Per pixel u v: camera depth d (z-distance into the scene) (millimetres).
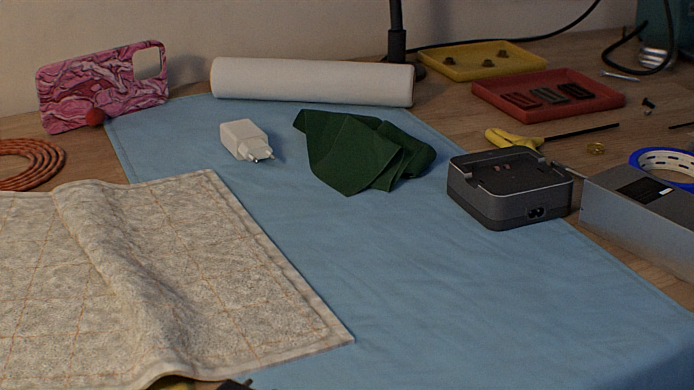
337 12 1107
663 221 625
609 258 654
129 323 561
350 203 742
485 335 564
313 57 1121
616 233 672
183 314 557
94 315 573
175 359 507
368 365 536
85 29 965
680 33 1163
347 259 656
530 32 1264
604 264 646
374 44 1154
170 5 1001
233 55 1069
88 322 565
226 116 935
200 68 1056
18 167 817
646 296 603
